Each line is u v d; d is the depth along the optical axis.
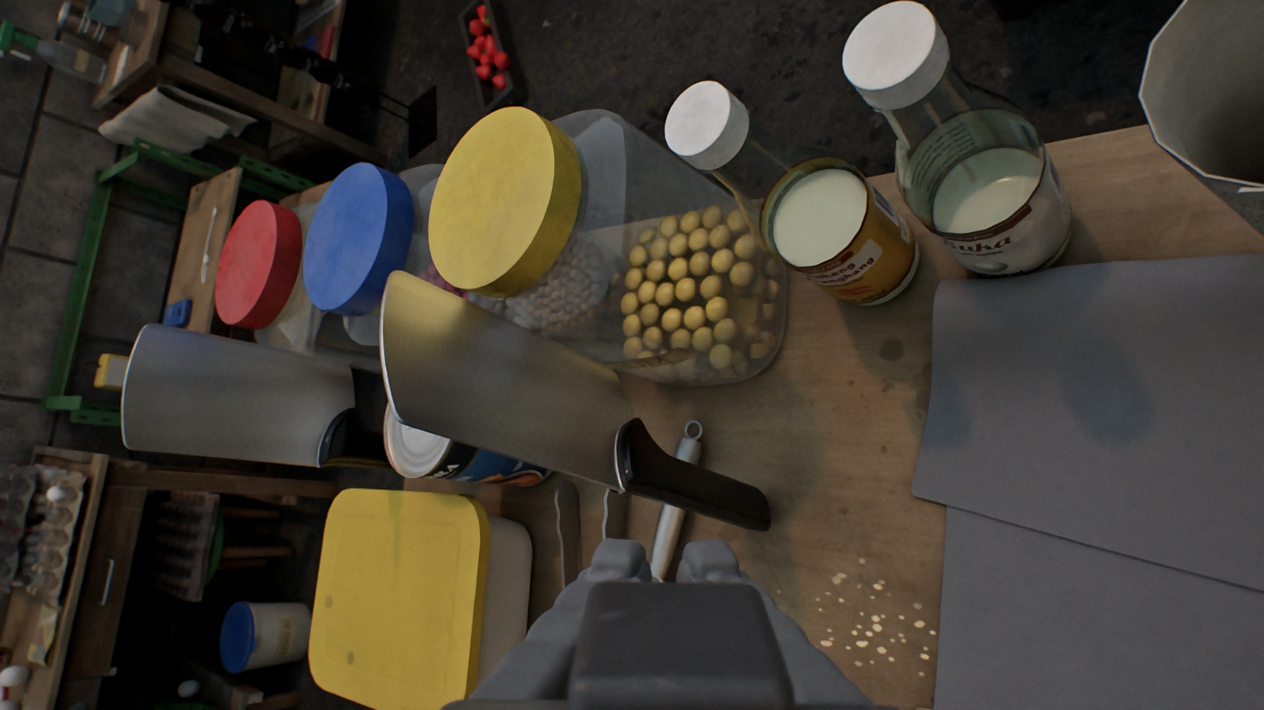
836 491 0.445
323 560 0.646
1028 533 0.375
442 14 2.322
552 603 0.572
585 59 1.831
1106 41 1.079
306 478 2.297
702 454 0.511
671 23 1.662
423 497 0.573
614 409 0.397
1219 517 0.328
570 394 0.373
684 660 0.104
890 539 0.419
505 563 0.559
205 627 2.321
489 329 0.351
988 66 1.183
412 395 0.289
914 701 0.395
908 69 0.245
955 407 0.408
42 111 2.035
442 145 2.173
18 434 1.971
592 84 1.795
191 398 0.488
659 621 0.116
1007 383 0.389
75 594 1.640
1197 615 0.327
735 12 1.547
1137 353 0.350
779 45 1.457
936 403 0.414
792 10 1.454
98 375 1.882
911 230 0.427
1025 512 0.376
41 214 2.023
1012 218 0.324
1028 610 0.369
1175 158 0.225
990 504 0.387
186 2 1.746
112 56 2.042
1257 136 0.279
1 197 1.957
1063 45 1.116
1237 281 0.326
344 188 0.463
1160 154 0.371
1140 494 0.348
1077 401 0.370
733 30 1.541
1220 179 0.214
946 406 0.411
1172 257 0.360
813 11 1.421
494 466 0.548
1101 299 0.351
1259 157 0.288
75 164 2.087
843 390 0.454
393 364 0.290
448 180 0.389
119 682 2.136
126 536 1.743
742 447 0.492
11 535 1.723
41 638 1.666
